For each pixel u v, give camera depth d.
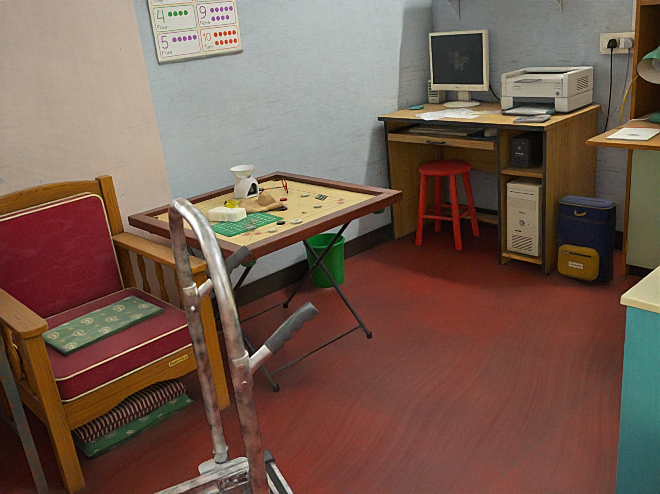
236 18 2.842
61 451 1.937
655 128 2.529
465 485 1.848
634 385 1.461
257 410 2.308
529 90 3.122
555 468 1.875
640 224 2.882
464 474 1.891
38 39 2.310
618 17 2.995
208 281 1.486
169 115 2.715
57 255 2.326
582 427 2.036
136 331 2.131
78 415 1.962
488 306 2.887
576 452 1.930
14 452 2.221
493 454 1.960
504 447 1.984
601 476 1.826
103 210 2.429
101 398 2.004
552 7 3.206
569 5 3.142
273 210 2.516
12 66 2.268
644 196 2.830
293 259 3.346
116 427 2.179
